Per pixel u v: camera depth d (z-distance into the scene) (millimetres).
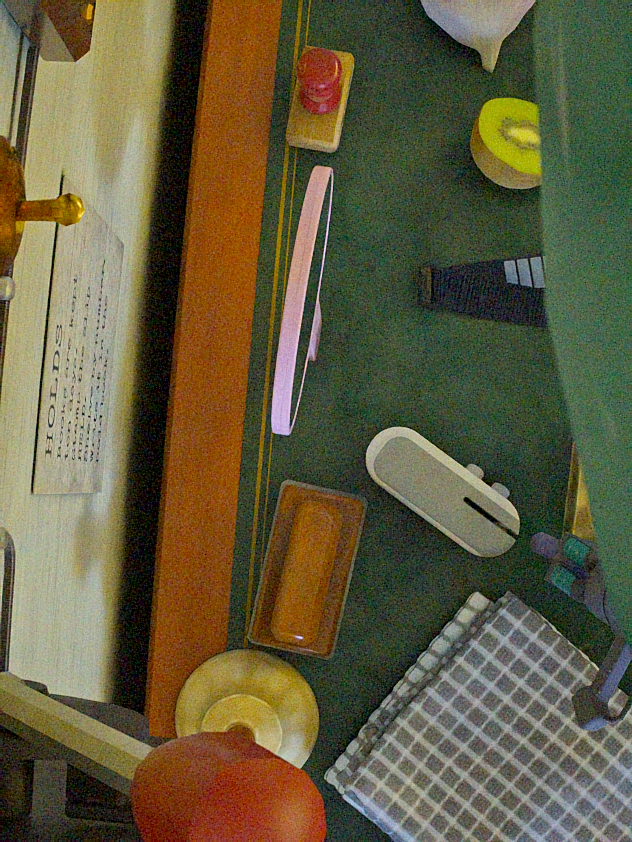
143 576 952
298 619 774
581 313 78
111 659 829
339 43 835
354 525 800
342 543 800
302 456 825
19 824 333
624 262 73
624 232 73
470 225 831
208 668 812
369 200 831
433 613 822
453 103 834
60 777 391
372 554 823
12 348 518
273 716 766
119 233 738
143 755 238
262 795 200
